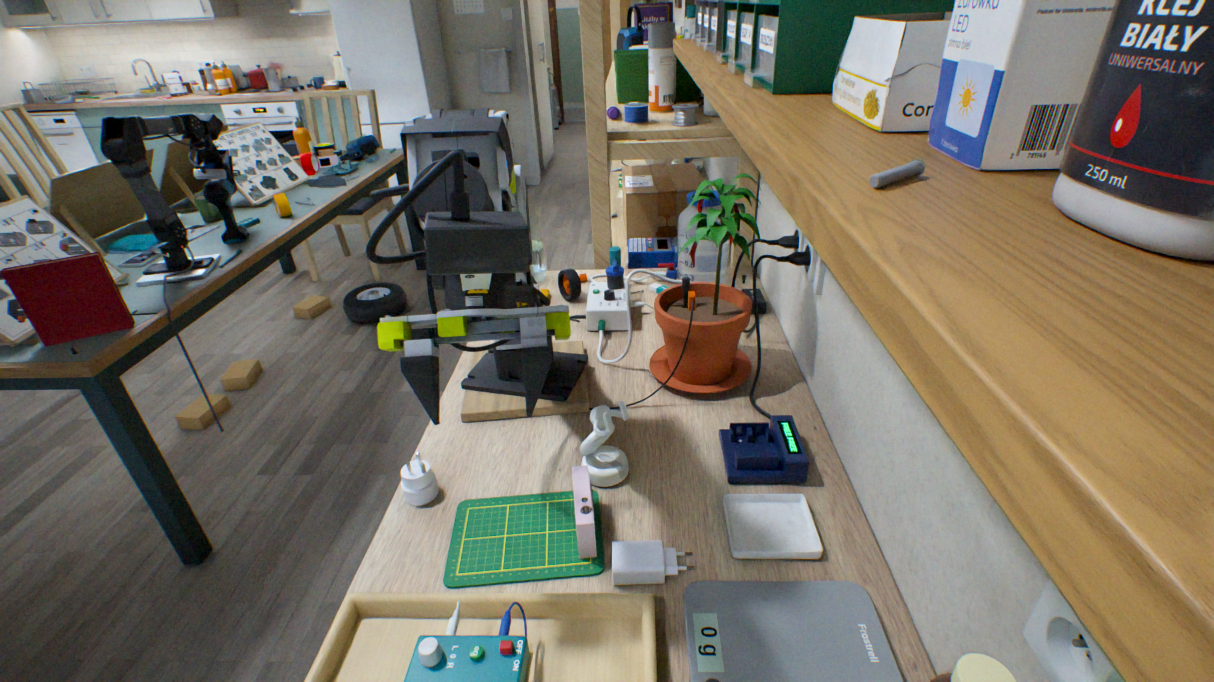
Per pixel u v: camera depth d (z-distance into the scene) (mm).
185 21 4881
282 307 3396
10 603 1729
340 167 3038
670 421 892
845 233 206
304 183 2855
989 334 138
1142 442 104
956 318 146
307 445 2305
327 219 2633
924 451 572
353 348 2952
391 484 2097
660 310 919
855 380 752
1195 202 161
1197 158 158
